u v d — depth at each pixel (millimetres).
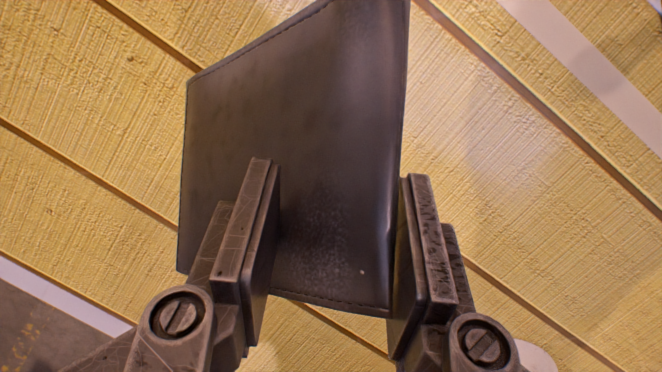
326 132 100
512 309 350
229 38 264
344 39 98
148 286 356
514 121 280
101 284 357
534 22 252
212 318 64
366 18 93
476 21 254
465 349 65
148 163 305
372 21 92
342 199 94
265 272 90
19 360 1692
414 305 71
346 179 94
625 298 340
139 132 295
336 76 100
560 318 352
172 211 322
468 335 66
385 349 376
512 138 285
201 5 256
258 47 130
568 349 367
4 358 1691
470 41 259
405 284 80
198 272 77
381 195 89
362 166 92
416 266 74
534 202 305
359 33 95
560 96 271
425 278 72
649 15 248
